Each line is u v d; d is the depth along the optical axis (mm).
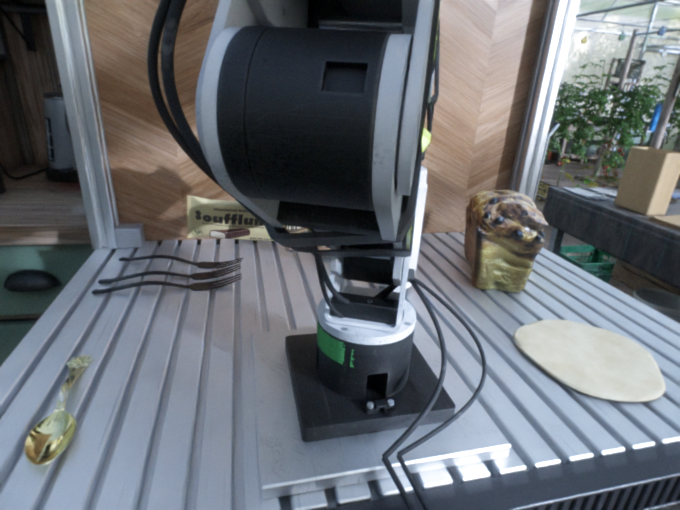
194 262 709
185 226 806
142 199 768
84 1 639
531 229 633
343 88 119
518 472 364
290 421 377
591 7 7518
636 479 362
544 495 342
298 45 122
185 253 752
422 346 499
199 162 192
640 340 574
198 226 507
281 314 576
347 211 183
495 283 686
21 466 335
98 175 700
